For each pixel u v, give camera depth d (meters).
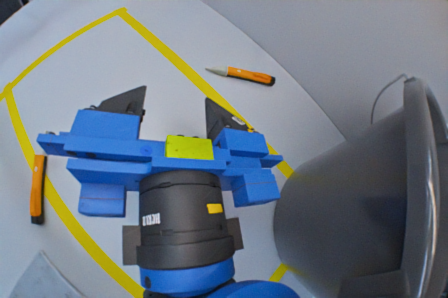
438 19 0.081
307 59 0.316
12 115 0.179
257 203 0.116
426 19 0.100
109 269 0.183
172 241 0.071
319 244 0.135
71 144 0.074
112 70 0.258
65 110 0.218
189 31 0.326
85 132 0.082
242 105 0.311
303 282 0.165
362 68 0.243
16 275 0.116
